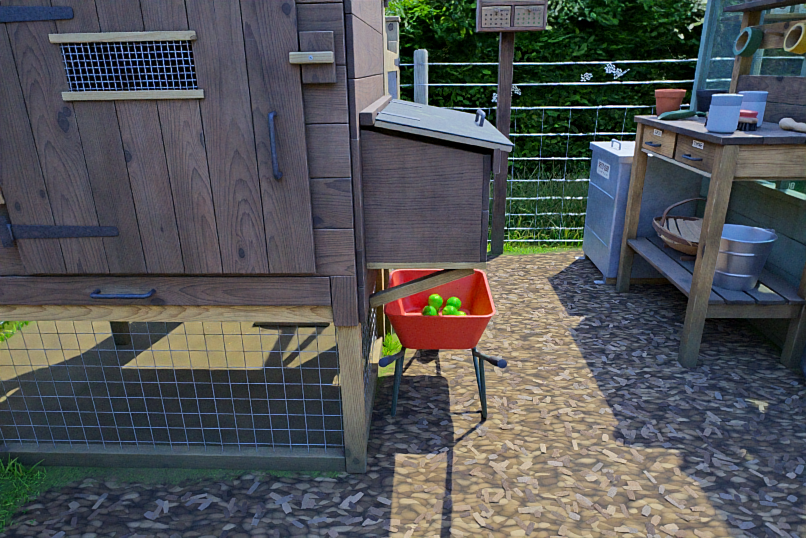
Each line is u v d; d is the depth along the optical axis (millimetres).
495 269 3043
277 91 1141
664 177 2593
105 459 1568
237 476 1533
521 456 1590
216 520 1384
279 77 1131
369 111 1234
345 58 1137
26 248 1294
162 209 1244
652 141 2339
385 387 1944
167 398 1903
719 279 2027
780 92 2060
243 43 1112
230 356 2174
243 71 1130
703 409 1788
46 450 1576
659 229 2380
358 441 1494
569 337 2273
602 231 2834
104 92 1151
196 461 1555
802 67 2040
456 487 1478
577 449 1612
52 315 1400
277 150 1185
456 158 1258
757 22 2259
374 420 1764
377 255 1351
